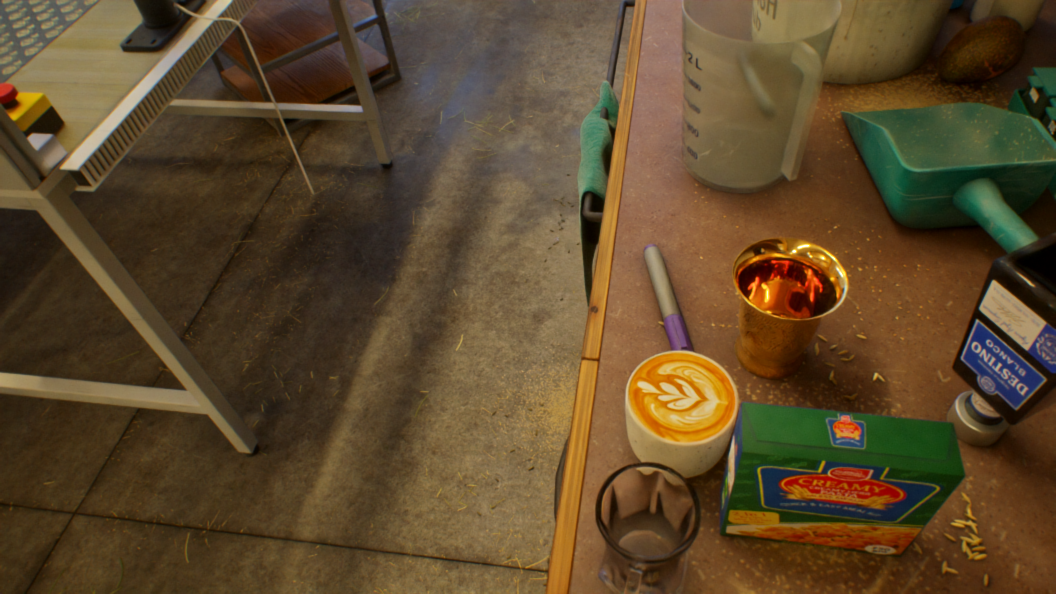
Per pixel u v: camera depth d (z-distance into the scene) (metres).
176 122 2.546
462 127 2.419
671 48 0.987
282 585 1.428
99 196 2.292
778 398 0.607
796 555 0.519
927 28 0.861
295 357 1.808
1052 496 0.537
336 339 1.839
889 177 0.698
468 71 2.650
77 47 1.264
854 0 0.818
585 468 0.577
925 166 0.788
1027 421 0.579
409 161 2.313
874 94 0.887
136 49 1.237
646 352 0.648
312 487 1.566
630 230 0.754
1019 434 0.572
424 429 1.646
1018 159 0.726
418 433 1.640
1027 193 0.685
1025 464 0.555
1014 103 0.832
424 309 1.889
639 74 0.949
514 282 1.933
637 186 0.800
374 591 1.408
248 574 1.447
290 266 2.027
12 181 0.985
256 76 2.265
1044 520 0.525
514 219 2.099
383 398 1.710
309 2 2.544
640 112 0.892
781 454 0.432
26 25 1.330
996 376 0.505
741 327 0.604
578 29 2.804
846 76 0.896
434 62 2.707
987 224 0.642
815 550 0.520
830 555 0.517
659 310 0.679
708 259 0.719
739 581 0.510
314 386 1.745
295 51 2.319
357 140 2.407
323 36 2.376
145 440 1.673
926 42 0.884
